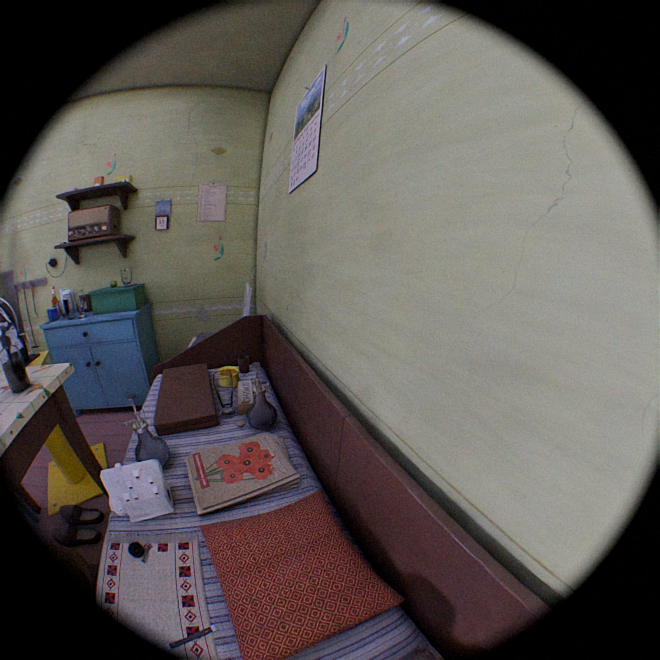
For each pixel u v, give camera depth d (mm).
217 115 1122
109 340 1059
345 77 370
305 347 786
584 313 125
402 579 279
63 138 576
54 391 368
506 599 105
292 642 151
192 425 689
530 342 178
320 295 635
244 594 218
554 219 134
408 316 342
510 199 170
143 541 291
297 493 524
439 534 222
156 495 359
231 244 1559
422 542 248
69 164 711
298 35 608
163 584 218
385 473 335
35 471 498
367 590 247
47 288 925
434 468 301
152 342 1435
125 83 605
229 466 551
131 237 1140
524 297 180
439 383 295
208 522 396
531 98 98
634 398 79
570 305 137
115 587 160
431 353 306
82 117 588
